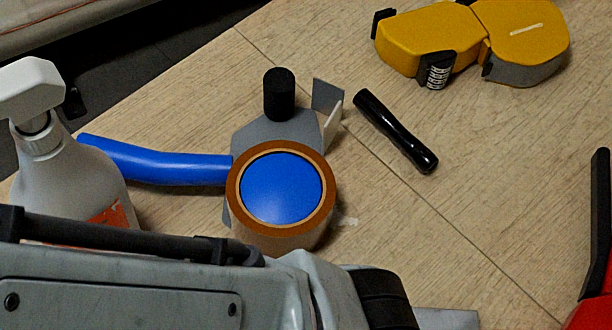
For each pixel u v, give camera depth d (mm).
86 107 1881
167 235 231
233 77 828
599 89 838
